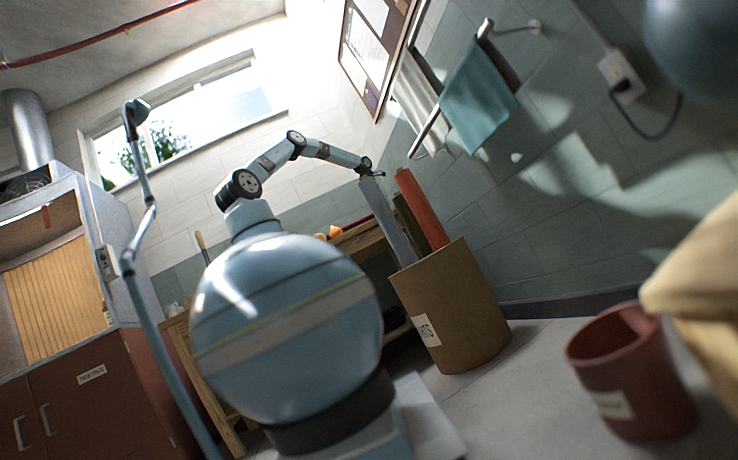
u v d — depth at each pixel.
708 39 0.291
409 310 1.478
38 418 1.267
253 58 2.830
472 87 0.939
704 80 0.315
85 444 1.267
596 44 0.683
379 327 0.861
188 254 2.246
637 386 0.447
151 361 1.598
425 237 1.627
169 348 1.916
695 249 0.394
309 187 2.493
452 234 1.915
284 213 2.420
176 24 2.358
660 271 0.409
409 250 1.531
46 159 1.981
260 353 0.671
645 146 0.682
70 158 2.256
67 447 1.254
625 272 0.886
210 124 2.624
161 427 1.349
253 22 2.807
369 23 1.642
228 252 0.838
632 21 0.581
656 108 0.617
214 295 0.737
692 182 0.604
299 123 2.608
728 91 0.310
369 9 1.569
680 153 0.606
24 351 1.775
